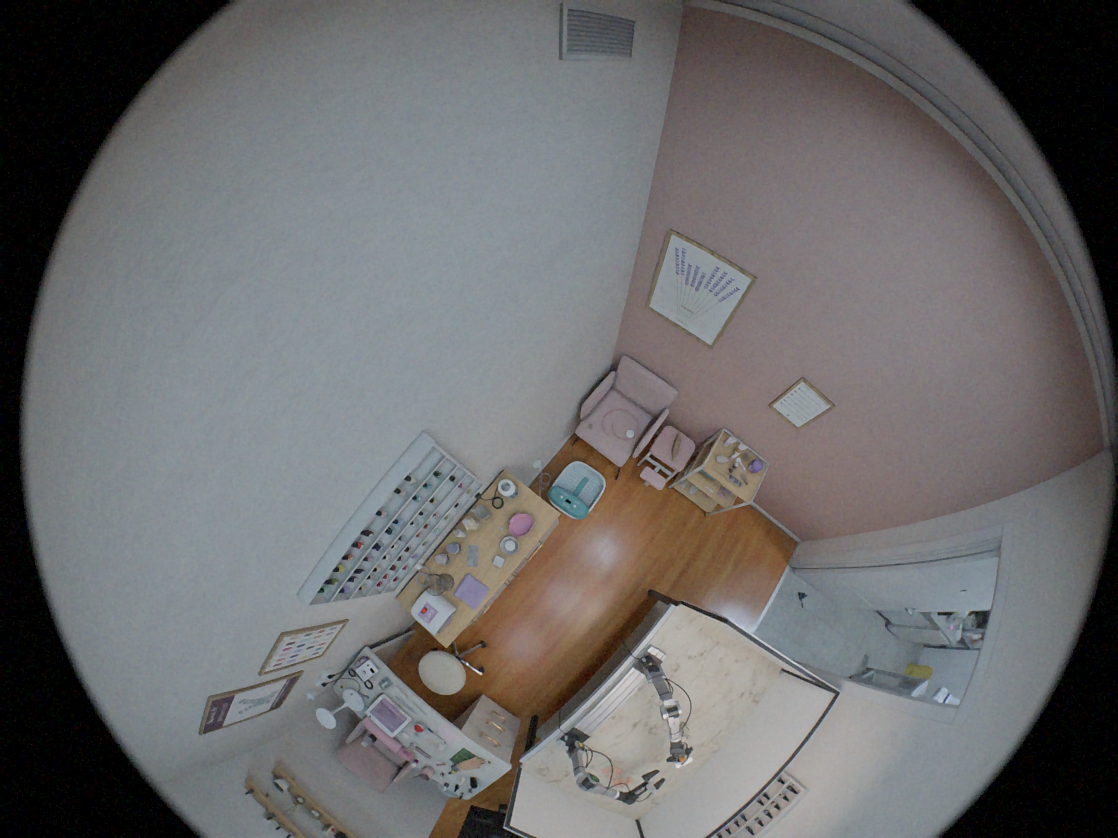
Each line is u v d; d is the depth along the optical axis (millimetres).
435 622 1317
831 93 282
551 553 2359
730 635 1487
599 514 2477
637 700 1354
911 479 1000
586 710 1333
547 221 733
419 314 607
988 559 451
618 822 880
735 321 1301
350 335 483
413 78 215
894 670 1629
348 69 136
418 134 309
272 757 573
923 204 324
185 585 262
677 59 466
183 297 160
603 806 1010
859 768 360
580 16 233
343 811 565
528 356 1176
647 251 1317
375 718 1123
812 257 797
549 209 702
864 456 1212
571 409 2202
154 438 177
